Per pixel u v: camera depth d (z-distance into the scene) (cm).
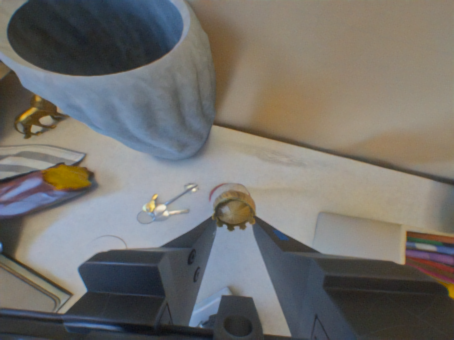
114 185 21.9
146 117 8.3
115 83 6.4
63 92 6.7
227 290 18.5
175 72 7.1
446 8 7.7
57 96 6.8
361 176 23.8
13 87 25.2
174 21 9.3
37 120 21.3
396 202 23.0
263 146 24.4
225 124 26.0
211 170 23.1
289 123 20.9
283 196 22.5
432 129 15.5
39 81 6.4
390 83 12.1
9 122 23.7
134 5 9.1
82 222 20.5
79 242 19.9
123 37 11.3
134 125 8.6
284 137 25.1
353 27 9.3
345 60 11.3
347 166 24.1
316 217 21.9
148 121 8.7
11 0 7.1
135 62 13.4
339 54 11.0
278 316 18.8
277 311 18.9
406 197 23.2
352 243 15.7
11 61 6.2
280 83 14.8
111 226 20.5
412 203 23.0
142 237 20.4
